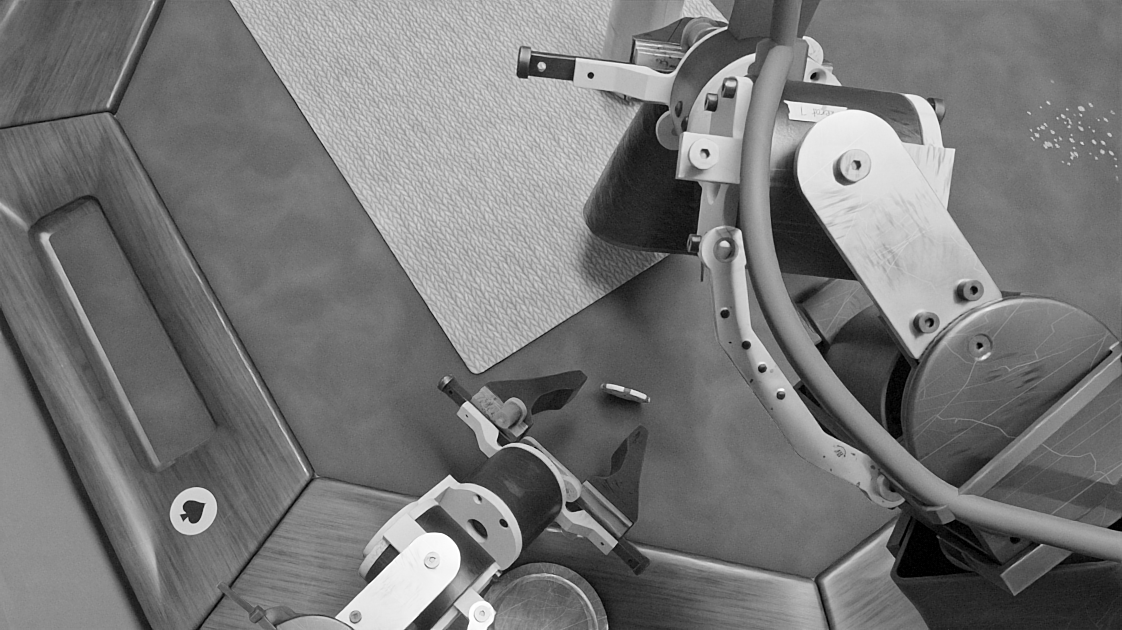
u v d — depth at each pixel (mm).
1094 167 693
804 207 209
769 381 213
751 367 212
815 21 738
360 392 620
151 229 651
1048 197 683
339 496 585
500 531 449
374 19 728
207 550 572
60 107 686
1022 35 736
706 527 592
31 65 699
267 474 589
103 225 668
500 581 567
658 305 647
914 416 200
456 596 400
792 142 206
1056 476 203
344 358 629
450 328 635
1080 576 209
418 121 694
